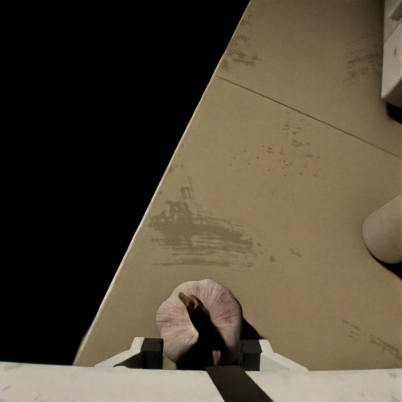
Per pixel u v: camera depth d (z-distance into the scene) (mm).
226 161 307
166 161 1357
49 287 1060
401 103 368
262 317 252
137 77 1436
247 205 292
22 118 1303
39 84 1391
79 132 1330
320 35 429
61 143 1292
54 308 1024
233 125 328
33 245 1105
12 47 1448
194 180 291
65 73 1445
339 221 305
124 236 1186
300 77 382
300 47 407
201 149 307
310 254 284
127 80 1473
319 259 284
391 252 276
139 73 1413
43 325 997
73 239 1143
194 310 177
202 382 118
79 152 1292
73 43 1532
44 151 1262
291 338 250
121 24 1235
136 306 236
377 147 360
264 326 249
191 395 111
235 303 218
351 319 266
